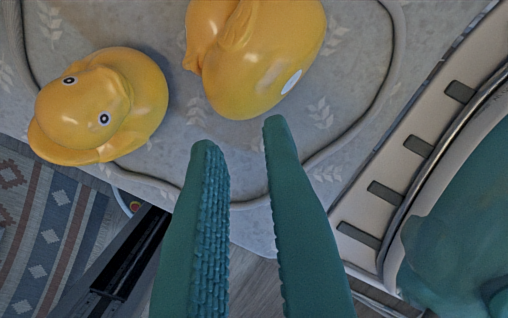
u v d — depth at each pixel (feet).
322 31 0.473
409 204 0.783
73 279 5.166
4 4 0.635
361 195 0.827
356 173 3.927
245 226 0.823
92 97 0.466
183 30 0.640
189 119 0.717
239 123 0.709
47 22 0.660
